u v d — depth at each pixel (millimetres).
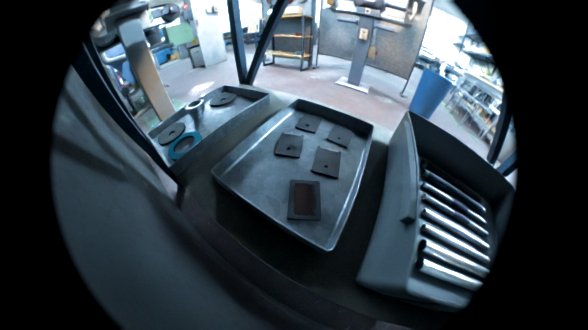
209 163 320
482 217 156
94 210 81
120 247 89
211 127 409
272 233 221
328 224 224
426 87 859
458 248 134
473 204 176
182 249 244
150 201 299
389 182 240
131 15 220
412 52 972
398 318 101
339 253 194
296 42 1679
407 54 1029
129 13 202
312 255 195
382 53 1219
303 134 373
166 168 482
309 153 329
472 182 211
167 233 247
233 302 186
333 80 1511
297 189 264
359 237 207
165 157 333
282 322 199
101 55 470
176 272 152
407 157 174
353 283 159
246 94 533
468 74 1156
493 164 164
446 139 231
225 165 290
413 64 1057
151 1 2375
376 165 307
